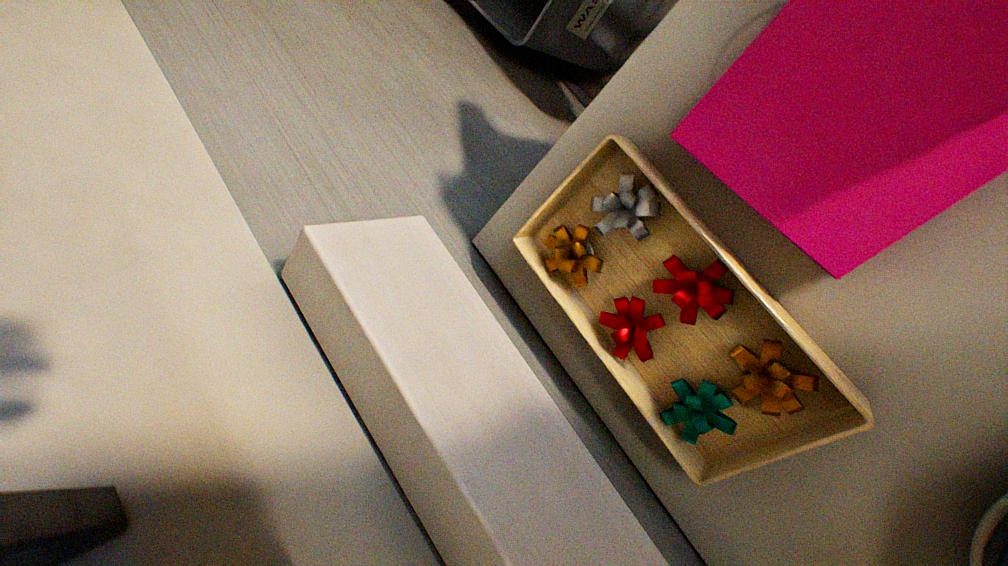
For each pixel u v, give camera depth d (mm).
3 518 116
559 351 396
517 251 404
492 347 283
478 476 218
